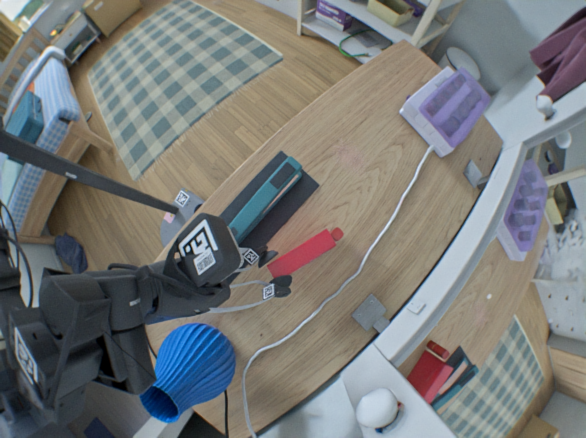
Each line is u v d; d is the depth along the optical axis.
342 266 0.471
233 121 1.279
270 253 0.372
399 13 0.876
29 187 0.780
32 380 0.052
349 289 0.468
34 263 0.927
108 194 1.254
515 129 0.490
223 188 0.484
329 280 0.469
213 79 1.301
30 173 0.740
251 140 1.268
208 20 1.358
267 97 1.290
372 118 0.496
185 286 0.177
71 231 1.237
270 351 0.459
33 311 0.078
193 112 1.282
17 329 0.056
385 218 0.478
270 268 0.372
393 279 0.469
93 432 1.087
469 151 0.491
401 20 0.821
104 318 0.111
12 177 0.691
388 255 0.472
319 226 0.477
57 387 0.059
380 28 0.864
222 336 0.393
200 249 0.191
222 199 0.483
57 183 0.991
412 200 0.481
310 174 0.485
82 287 0.100
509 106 0.635
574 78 0.155
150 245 1.227
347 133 0.492
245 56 1.314
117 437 1.102
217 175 1.254
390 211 0.479
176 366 0.271
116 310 0.131
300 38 1.332
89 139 1.040
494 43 0.698
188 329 0.355
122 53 1.356
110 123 1.292
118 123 1.289
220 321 0.464
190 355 0.300
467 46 0.891
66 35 0.900
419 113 0.434
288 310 0.465
